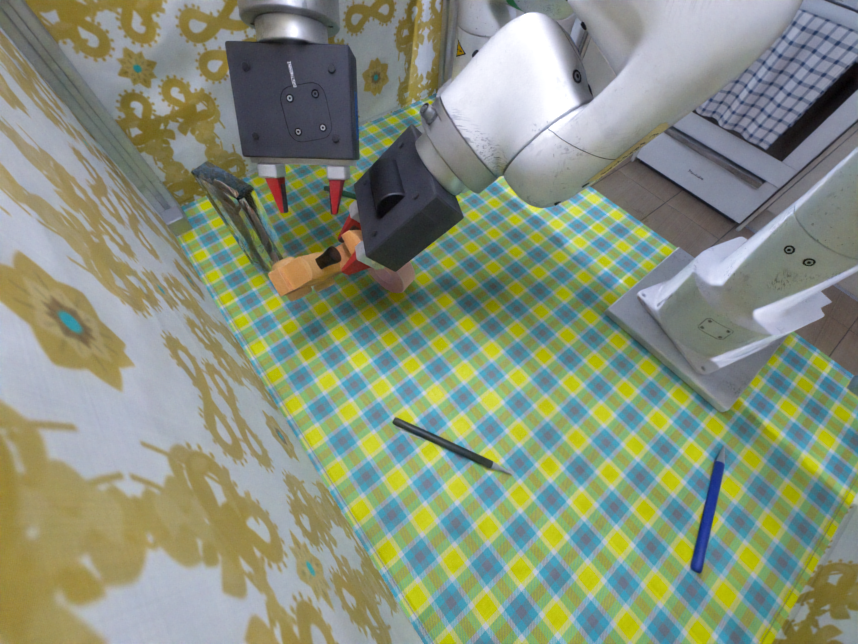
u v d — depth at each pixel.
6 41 0.294
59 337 0.111
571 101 0.217
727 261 0.379
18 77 0.259
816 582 0.325
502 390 0.419
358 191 0.336
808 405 0.416
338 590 0.198
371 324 0.459
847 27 1.045
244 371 0.357
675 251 0.509
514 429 0.398
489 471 0.377
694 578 0.333
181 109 0.462
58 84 0.354
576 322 0.465
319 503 0.291
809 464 0.384
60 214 0.173
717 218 1.695
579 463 0.382
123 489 0.094
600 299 0.483
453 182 0.276
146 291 0.225
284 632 0.121
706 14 0.151
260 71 0.274
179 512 0.111
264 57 0.270
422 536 0.347
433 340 0.449
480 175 0.263
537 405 0.412
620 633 0.313
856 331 1.409
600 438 0.395
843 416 0.410
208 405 0.198
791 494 0.369
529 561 0.339
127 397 0.126
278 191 0.323
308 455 0.381
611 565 0.338
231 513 0.142
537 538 0.348
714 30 0.153
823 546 0.347
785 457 0.387
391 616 0.268
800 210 0.302
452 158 0.252
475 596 0.325
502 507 0.361
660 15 0.159
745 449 0.391
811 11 1.112
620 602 0.324
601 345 0.450
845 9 1.056
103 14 0.359
